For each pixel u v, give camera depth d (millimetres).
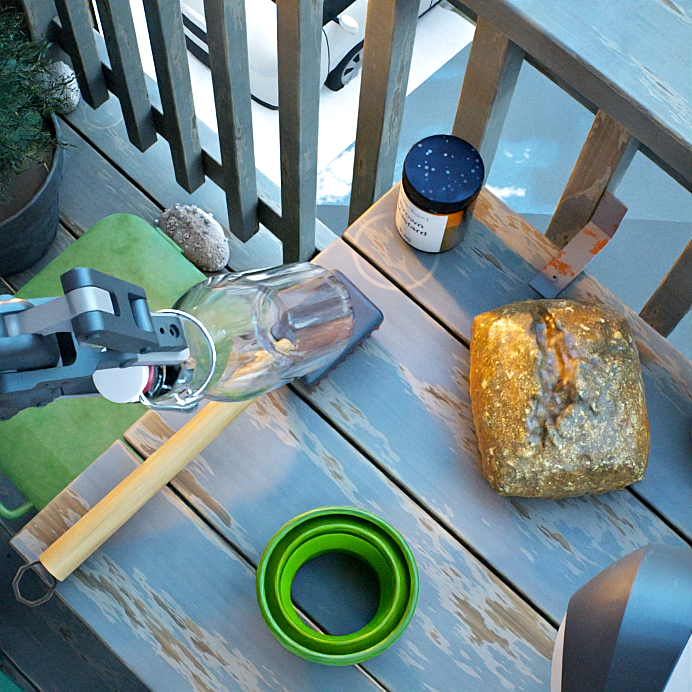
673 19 833
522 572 910
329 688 871
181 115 1661
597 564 914
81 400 1363
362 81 1157
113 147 1989
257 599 831
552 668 403
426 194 915
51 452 1338
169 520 915
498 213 1025
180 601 891
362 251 1007
